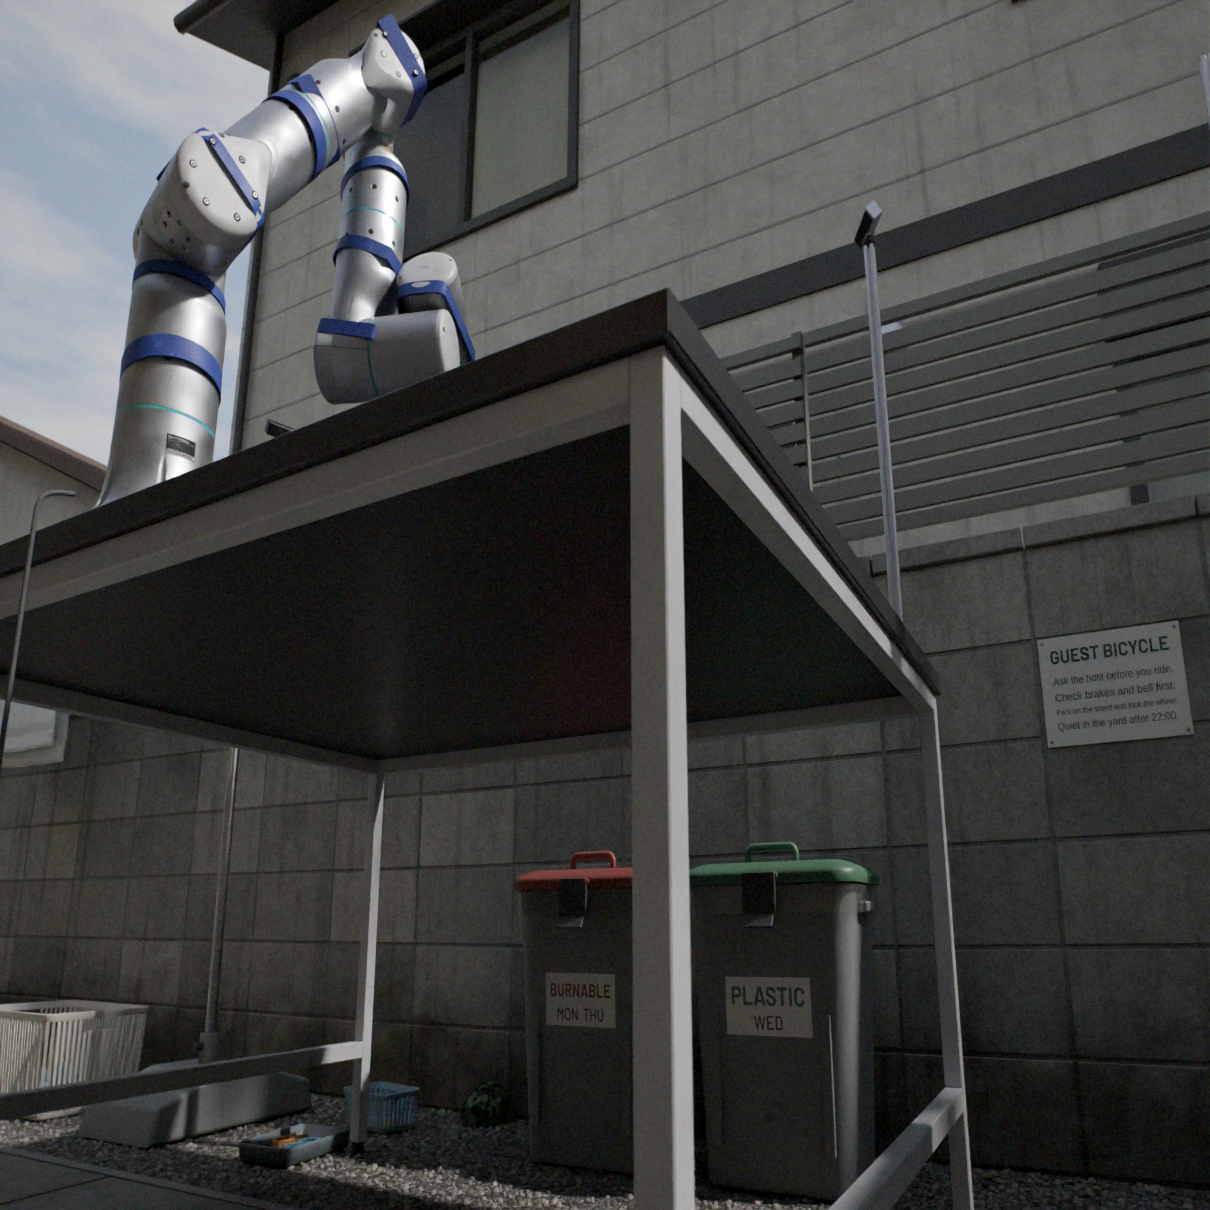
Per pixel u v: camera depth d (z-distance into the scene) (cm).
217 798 353.7
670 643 64.7
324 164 131.9
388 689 171.1
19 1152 220.6
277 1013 317.8
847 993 189.4
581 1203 184.9
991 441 242.3
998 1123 207.4
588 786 276.2
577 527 101.8
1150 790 206.2
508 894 282.0
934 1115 137.6
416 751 232.3
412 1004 291.4
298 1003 313.7
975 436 244.6
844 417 263.7
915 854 227.8
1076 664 218.4
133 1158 218.2
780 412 273.9
